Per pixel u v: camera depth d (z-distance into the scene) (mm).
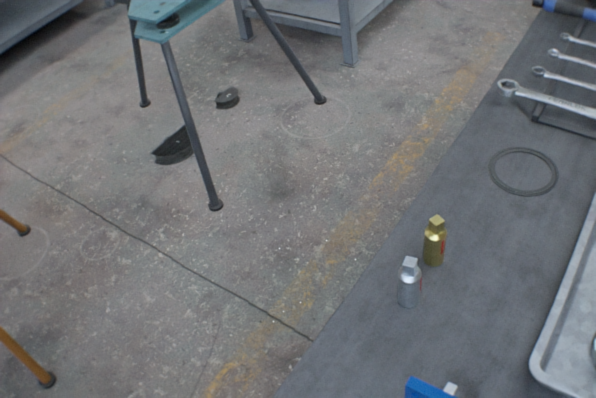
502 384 572
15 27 2933
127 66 2756
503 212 744
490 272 678
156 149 2157
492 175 793
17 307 1731
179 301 1686
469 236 723
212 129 2280
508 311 635
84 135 2373
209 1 1792
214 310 1649
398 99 2277
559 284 651
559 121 857
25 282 1806
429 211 762
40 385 1501
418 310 654
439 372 593
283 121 2260
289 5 2614
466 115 2157
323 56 2580
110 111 2479
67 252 1885
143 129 2344
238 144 2190
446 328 631
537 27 1078
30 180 2199
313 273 1705
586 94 907
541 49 1019
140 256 1834
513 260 686
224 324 1609
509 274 672
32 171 2241
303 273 1710
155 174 2123
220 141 2217
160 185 2074
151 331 1617
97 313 1684
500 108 904
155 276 1766
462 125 2116
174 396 1458
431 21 2714
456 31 2622
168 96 2501
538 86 936
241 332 1584
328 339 641
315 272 1707
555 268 668
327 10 2531
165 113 2407
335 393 591
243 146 2177
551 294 643
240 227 1876
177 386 1479
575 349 583
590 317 608
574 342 589
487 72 2350
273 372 1482
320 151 2102
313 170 2032
